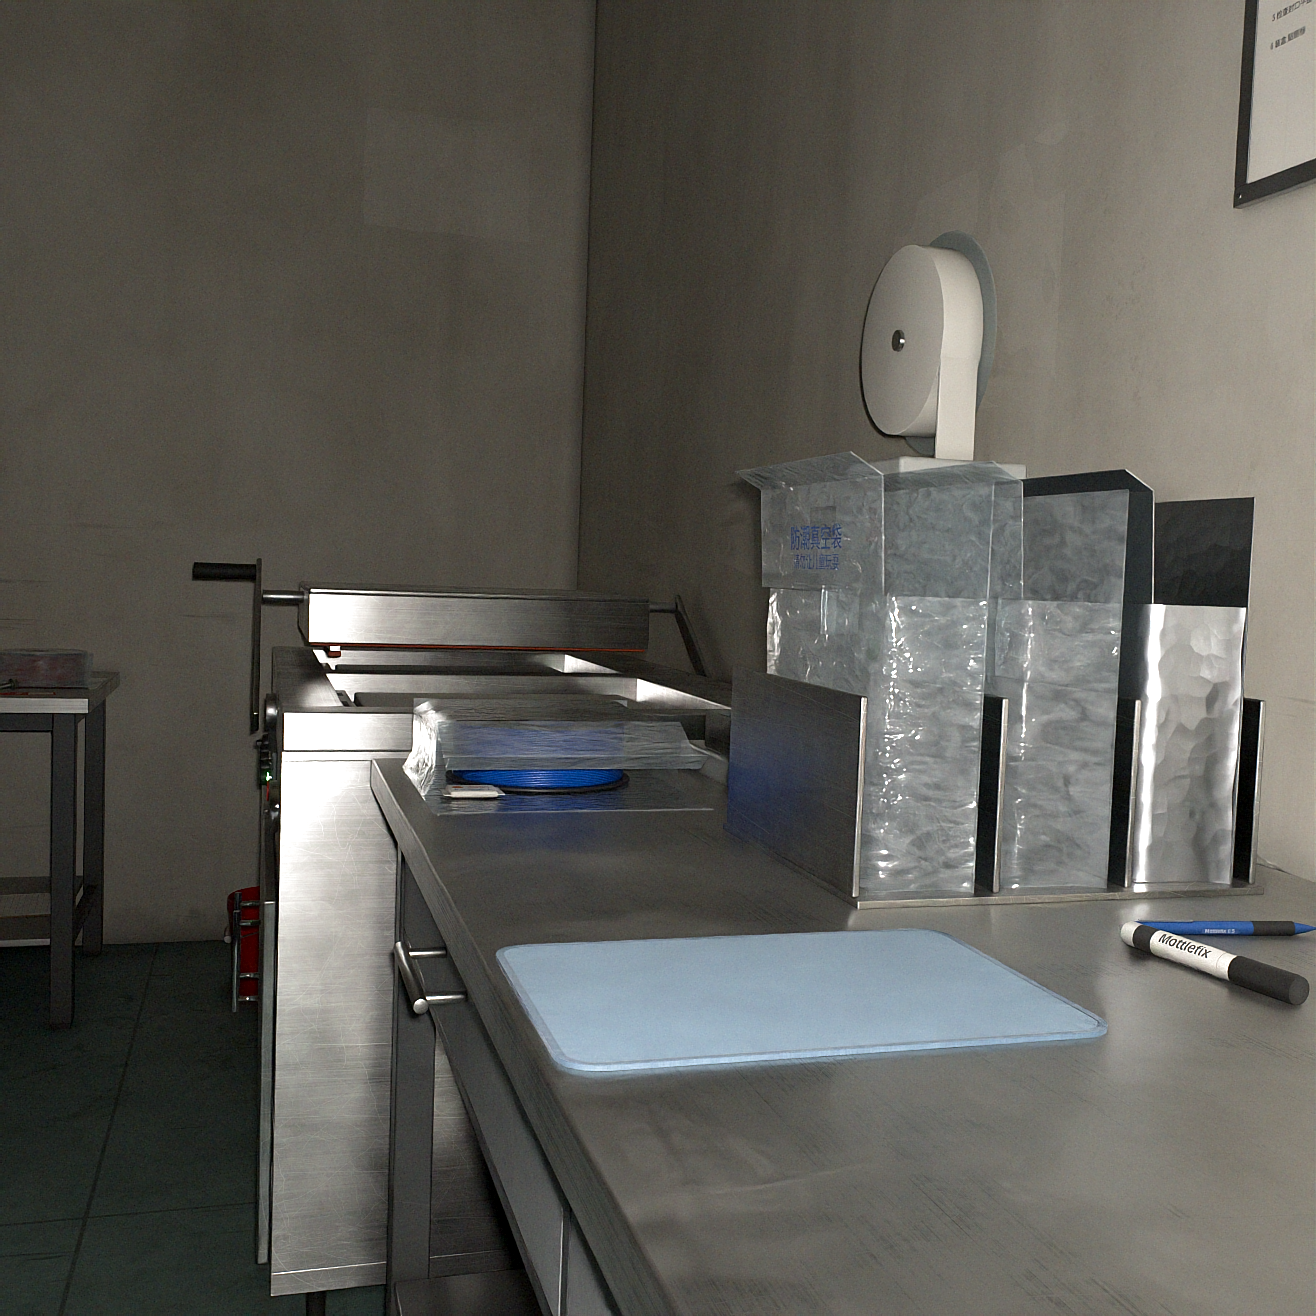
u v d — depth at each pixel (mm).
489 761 1433
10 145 3459
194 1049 2901
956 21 1820
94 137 3511
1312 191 1194
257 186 3628
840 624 1518
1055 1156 570
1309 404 1193
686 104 2991
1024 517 1231
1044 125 1609
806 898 1008
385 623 2396
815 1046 684
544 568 3910
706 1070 654
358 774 1763
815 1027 713
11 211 3469
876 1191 532
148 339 3579
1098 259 1499
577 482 3920
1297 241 1210
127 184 3540
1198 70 1344
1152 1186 545
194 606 3654
